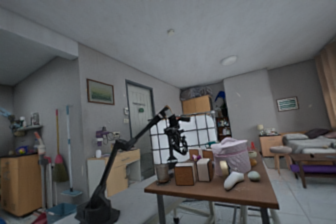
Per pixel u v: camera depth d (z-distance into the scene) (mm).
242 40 2501
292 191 1914
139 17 1727
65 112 2123
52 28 1732
